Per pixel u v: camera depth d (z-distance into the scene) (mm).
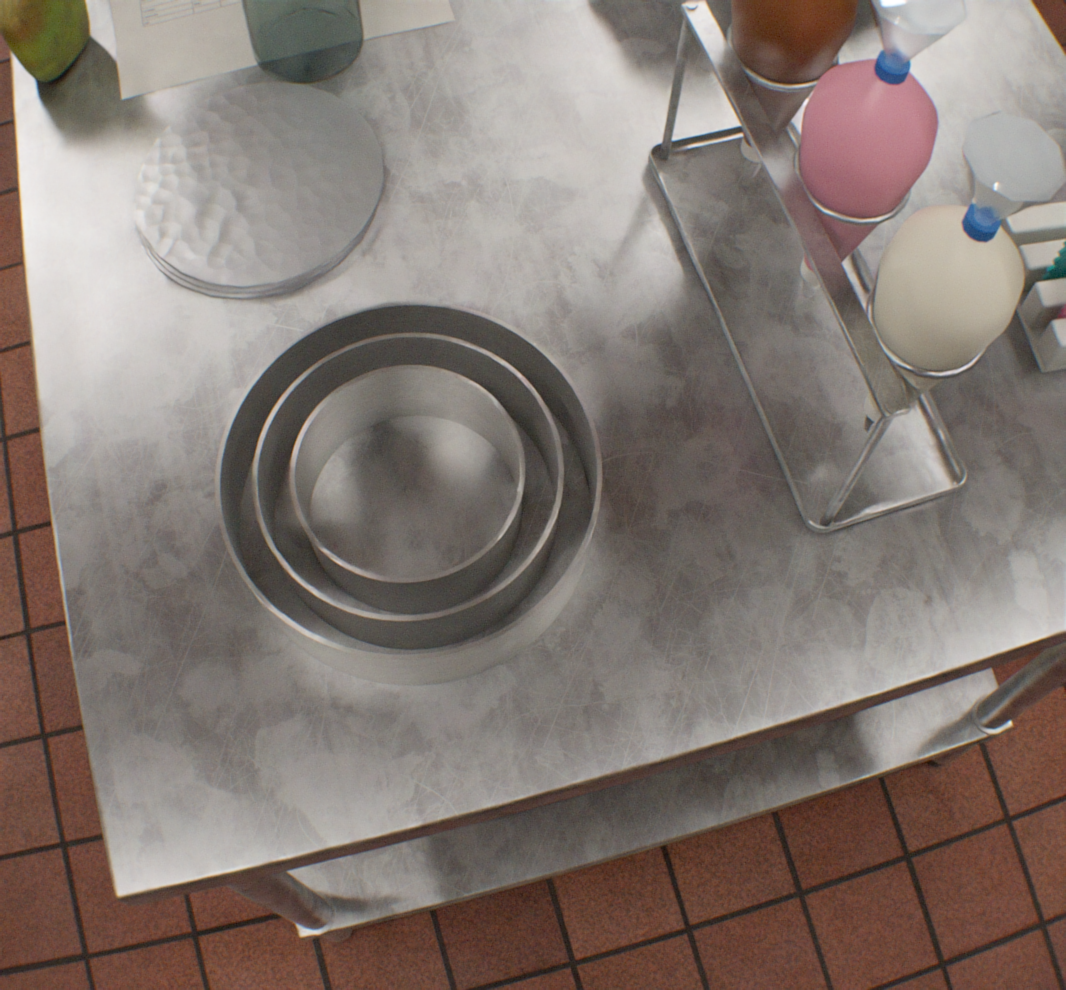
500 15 1109
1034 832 1705
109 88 1077
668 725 861
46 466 934
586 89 1075
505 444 909
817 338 978
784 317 984
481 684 872
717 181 1034
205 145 1036
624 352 974
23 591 1840
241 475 916
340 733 857
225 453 867
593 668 877
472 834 1475
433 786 844
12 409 1956
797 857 1697
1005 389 965
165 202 1013
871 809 1723
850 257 1009
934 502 927
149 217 1007
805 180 819
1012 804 1722
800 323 982
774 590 900
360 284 996
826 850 1700
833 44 819
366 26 1102
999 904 1666
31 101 1073
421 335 898
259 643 881
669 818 1483
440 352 914
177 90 1075
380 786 843
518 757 852
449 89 1074
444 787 844
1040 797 1726
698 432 948
